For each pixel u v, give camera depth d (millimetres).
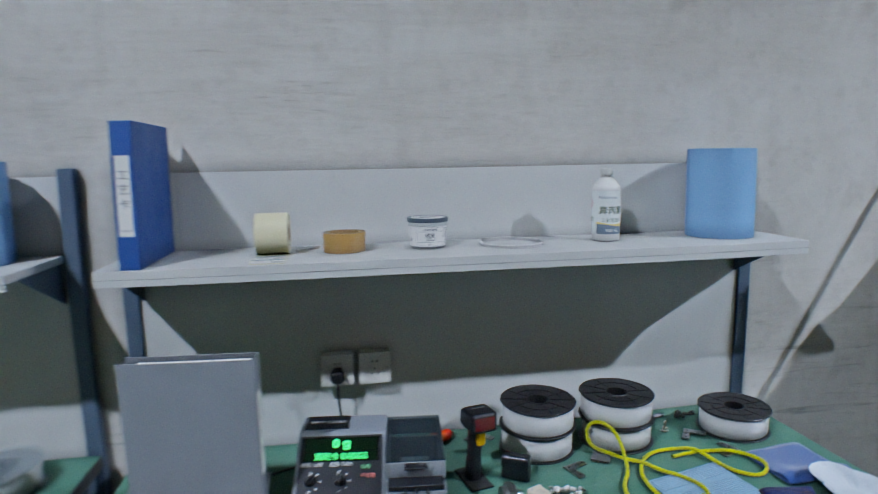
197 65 1433
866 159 1775
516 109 1575
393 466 1162
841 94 1733
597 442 1488
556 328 1645
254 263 1237
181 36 1418
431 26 1512
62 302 1407
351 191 1507
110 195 1436
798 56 1694
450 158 1562
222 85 1448
